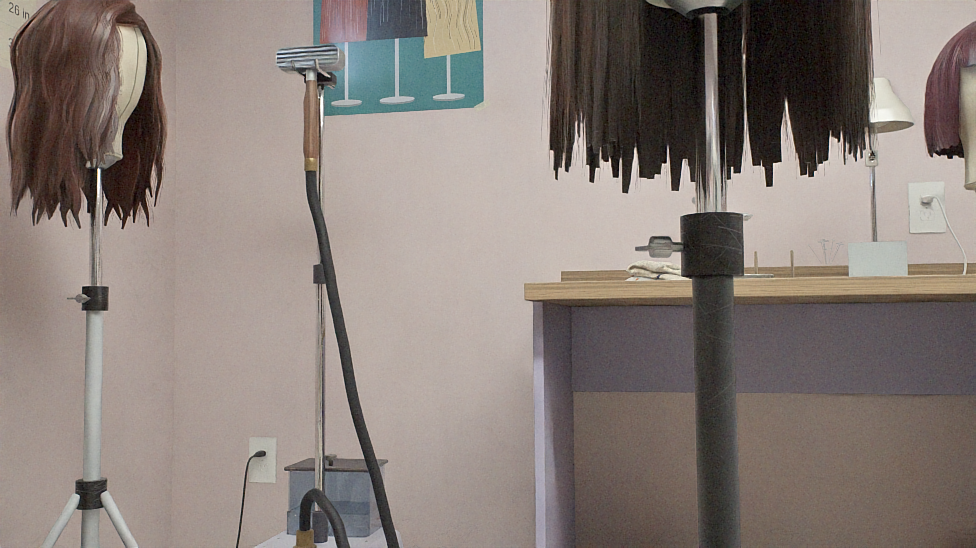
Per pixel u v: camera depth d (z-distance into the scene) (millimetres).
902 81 2298
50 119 1587
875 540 2255
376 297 2541
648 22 787
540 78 2481
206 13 2689
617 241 2417
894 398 2263
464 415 2474
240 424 2601
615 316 2366
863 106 633
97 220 1695
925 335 2217
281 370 2585
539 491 1843
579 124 661
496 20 2514
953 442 2232
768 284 1699
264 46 2647
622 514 2377
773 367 2282
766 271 2318
